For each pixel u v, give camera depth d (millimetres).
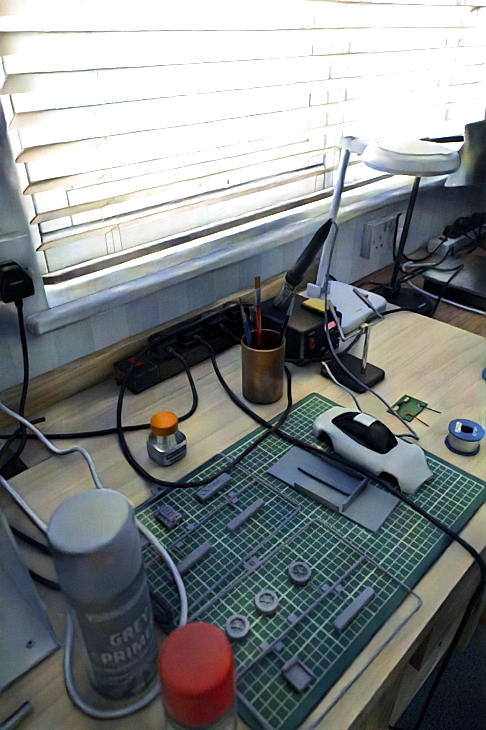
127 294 843
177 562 585
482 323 1180
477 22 1467
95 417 809
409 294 1259
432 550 597
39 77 681
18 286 686
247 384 823
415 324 1053
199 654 351
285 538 612
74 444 757
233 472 703
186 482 659
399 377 895
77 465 720
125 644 428
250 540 610
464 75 1542
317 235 813
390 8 1116
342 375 876
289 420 795
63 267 913
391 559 587
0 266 677
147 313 929
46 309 788
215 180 1048
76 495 407
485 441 757
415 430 778
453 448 741
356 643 508
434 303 1266
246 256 1006
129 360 870
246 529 623
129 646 432
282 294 930
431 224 1573
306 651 501
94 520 386
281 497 665
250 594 552
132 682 459
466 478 691
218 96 898
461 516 638
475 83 1484
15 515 647
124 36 740
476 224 1583
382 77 1185
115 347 887
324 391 862
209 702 338
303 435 765
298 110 1031
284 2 908
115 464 721
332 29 1003
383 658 498
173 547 595
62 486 688
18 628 519
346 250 1301
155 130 822
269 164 1055
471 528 626
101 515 390
